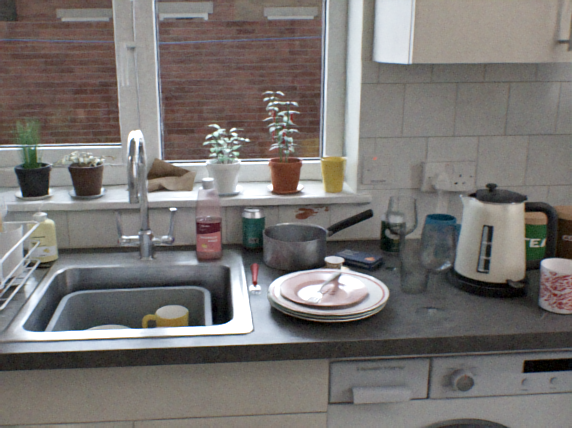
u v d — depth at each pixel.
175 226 1.700
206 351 1.132
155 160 1.819
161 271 1.560
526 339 1.167
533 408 1.290
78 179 1.653
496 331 1.172
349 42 1.741
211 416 1.213
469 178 1.680
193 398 1.199
